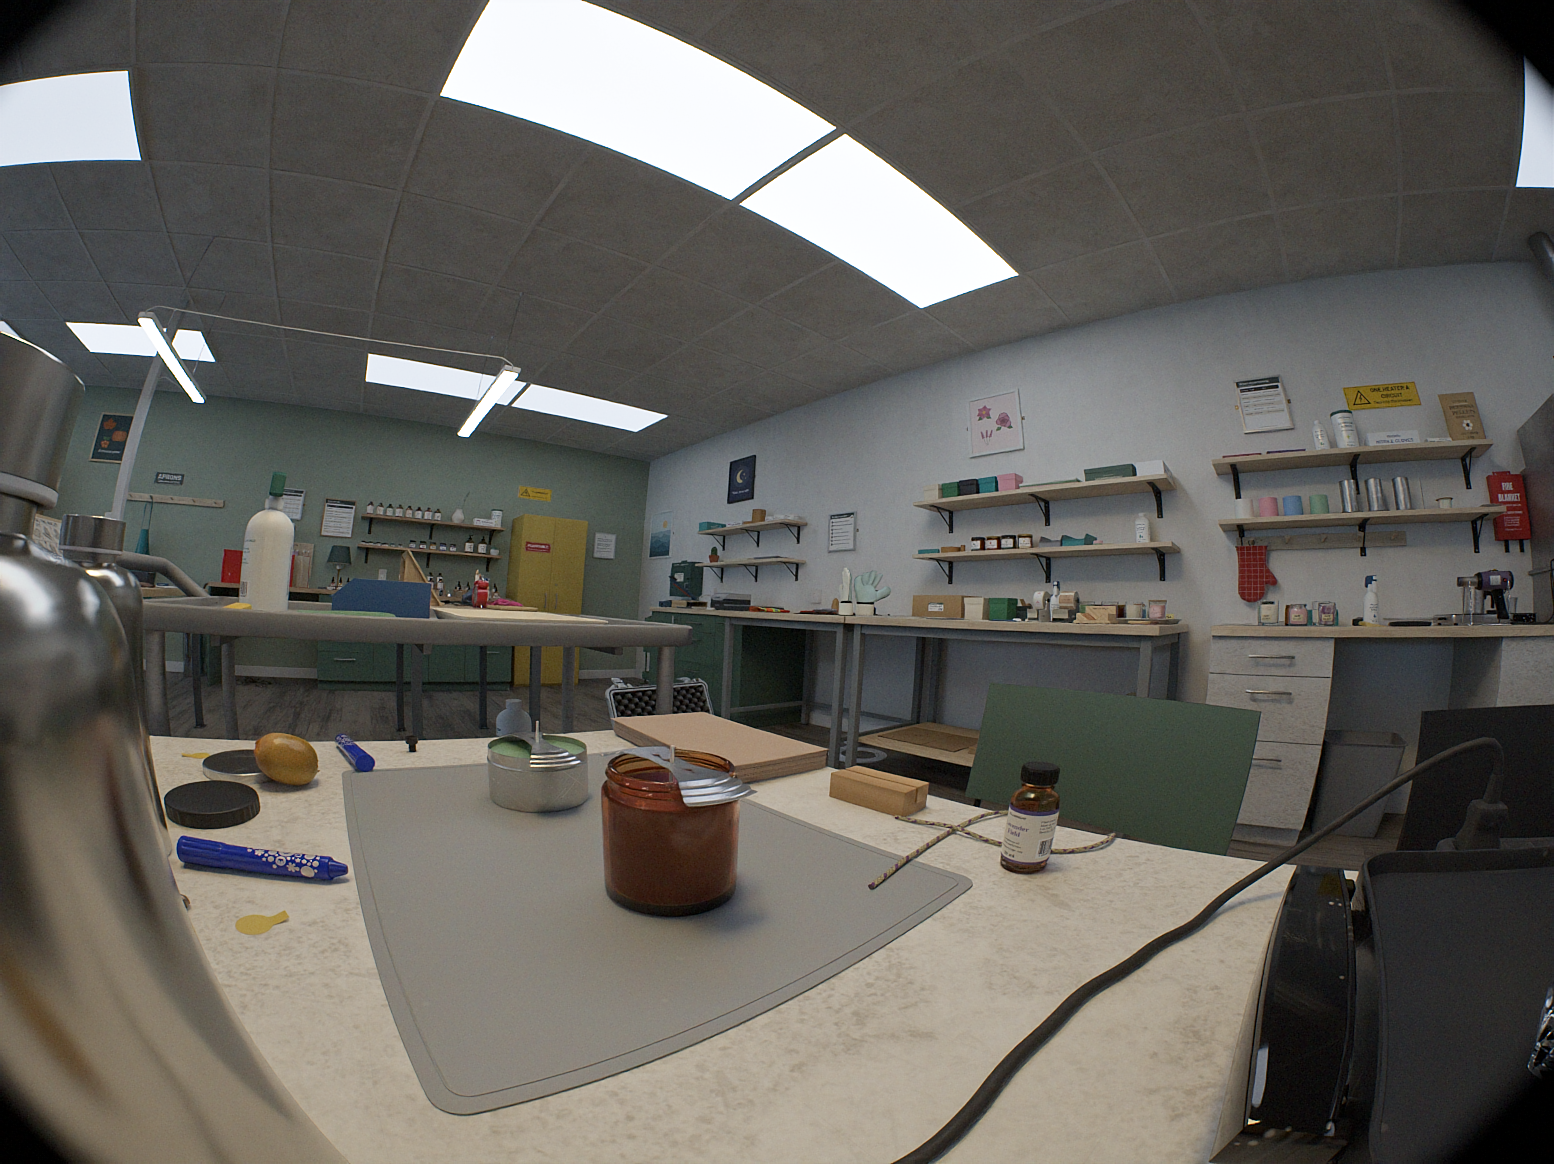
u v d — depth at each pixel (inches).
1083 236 67.23
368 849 9.83
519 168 57.70
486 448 189.78
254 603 24.89
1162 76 29.57
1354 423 53.35
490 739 21.74
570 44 34.64
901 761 109.28
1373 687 52.32
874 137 52.93
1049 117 43.00
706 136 53.81
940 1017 5.96
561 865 11.00
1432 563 45.55
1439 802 11.03
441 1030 4.70
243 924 5.47
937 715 118.82
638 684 207.89
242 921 5.54
